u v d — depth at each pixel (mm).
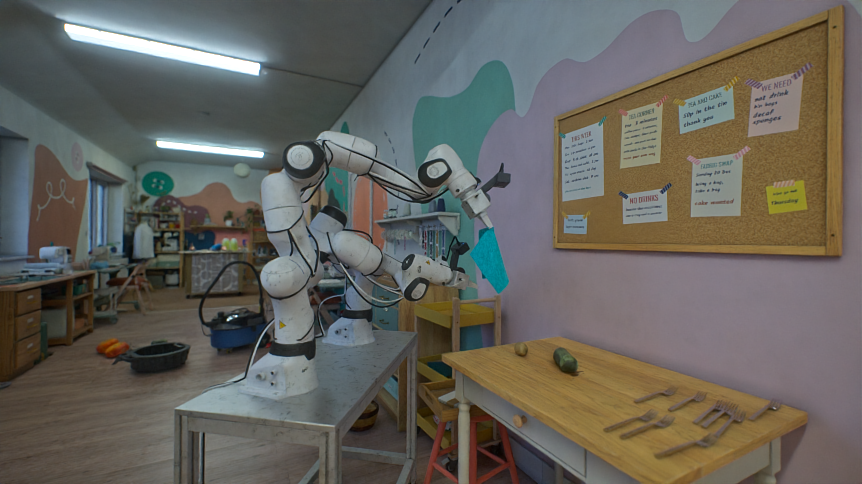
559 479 1518
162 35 3303
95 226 6808
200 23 3113
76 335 4031
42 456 1925
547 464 1698
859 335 849
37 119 4362
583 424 835
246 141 6856
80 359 3464
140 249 7698
